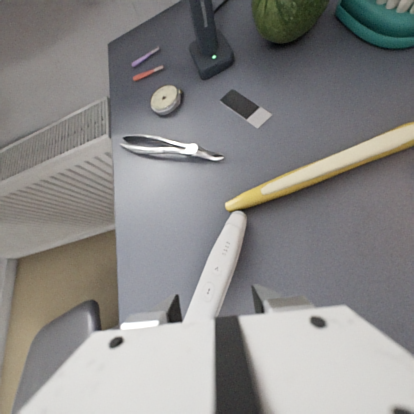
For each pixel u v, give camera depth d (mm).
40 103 475
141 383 58
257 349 64
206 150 224
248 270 181
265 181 201
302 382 51
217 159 219
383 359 53
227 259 169
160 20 349
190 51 274
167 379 58
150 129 277
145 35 350
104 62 418
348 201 171
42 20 335
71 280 1159
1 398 1078
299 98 216
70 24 348
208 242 201
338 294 155
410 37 184
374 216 162
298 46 236
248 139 221
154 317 99
